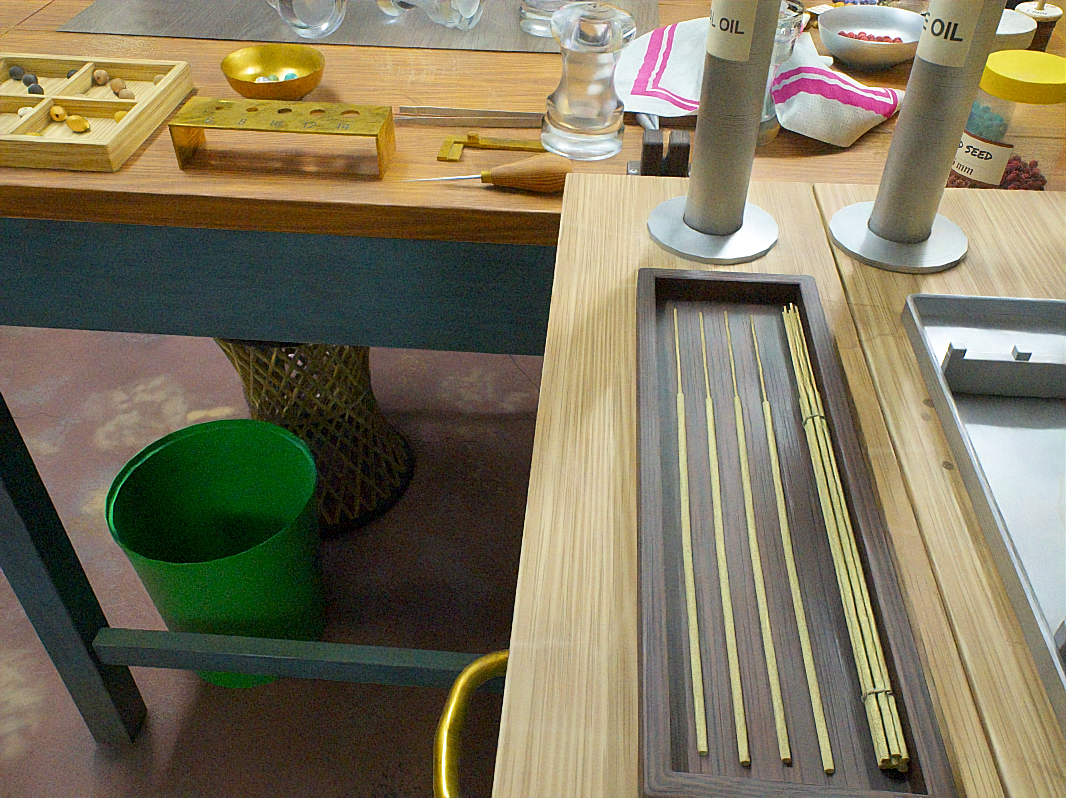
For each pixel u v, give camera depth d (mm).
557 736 287
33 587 1004
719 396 403
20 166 684
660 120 757
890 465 379
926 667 307
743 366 420
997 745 287
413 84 811
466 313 729
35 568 982
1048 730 291
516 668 305
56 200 670
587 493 366
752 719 286
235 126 661
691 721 285
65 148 671
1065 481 369
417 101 783
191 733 1215
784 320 442
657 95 765
